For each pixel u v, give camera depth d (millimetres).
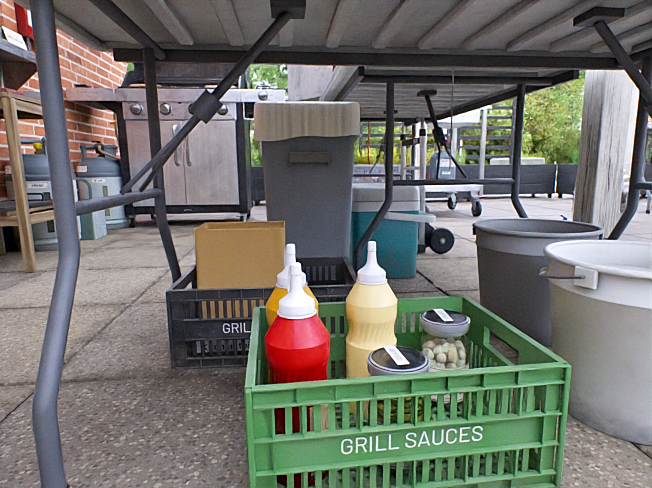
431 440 532
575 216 1444
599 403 668
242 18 893
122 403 772
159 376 876
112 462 617
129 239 2539
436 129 1529
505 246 976
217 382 844
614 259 829
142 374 878
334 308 780
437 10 856
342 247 1265
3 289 1511
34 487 570
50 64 524
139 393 806
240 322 899
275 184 1206
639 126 1076
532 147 16613
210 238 1005
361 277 688
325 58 1071
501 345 1006
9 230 2224
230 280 1026
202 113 748
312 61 1069
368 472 582
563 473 587
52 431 502
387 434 522
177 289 879
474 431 538
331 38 973
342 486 528
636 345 614
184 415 733
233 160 3000
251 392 481
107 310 1277
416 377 505
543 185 5387
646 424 635
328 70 1968
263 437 499
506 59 1119
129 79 3047
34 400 497
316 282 1185
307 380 532
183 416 730
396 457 526
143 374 878
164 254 2091
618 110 1315
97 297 1406
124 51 1020
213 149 2973
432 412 720
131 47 1051
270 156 1189
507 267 984
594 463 606
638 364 619
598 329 645
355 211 1552
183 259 1976
